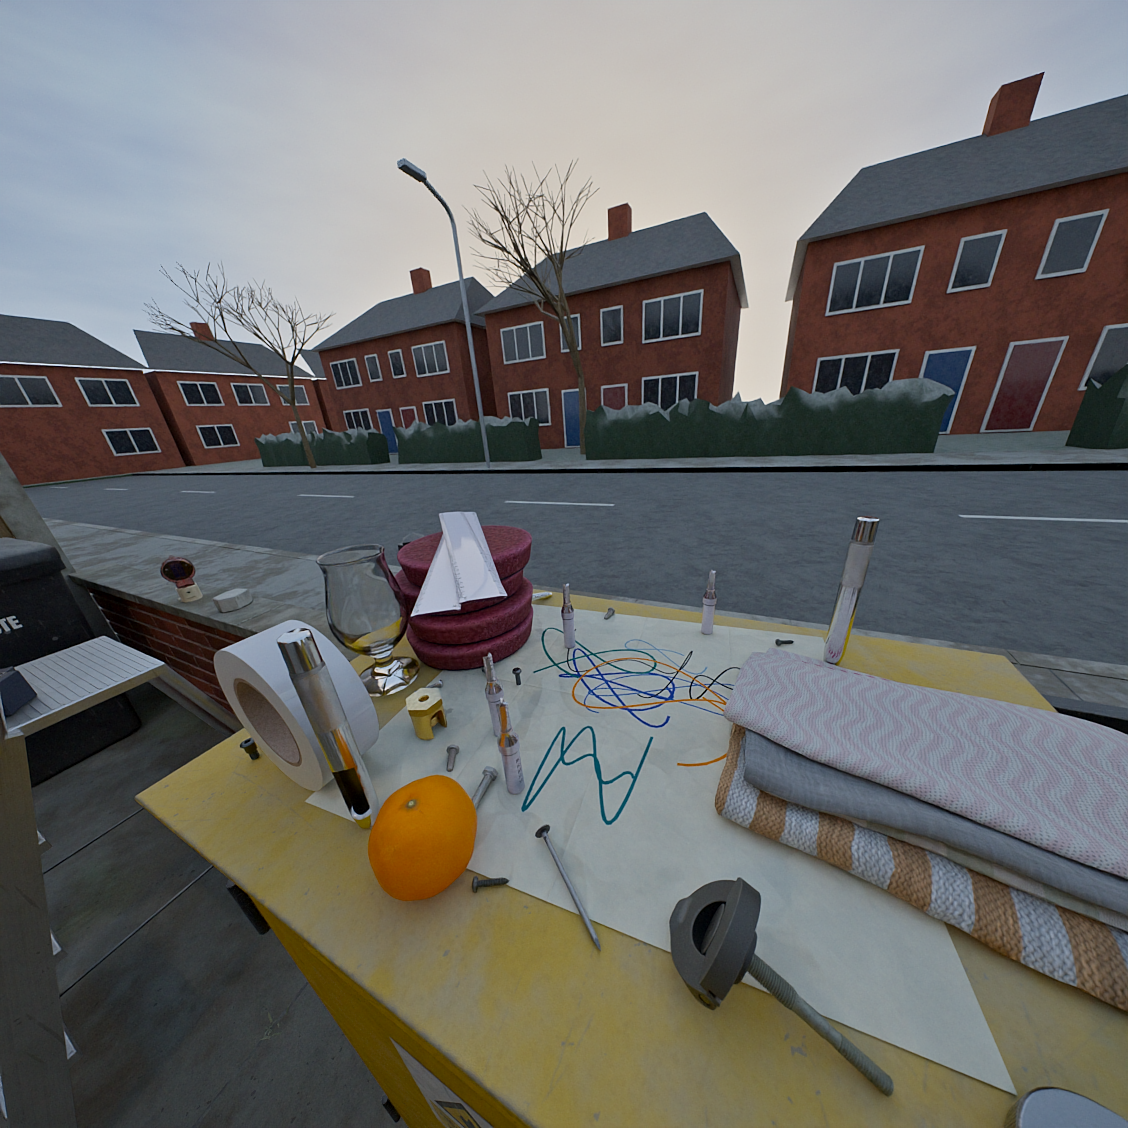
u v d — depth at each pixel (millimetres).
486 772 277
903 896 191
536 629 477
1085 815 204
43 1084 633
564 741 310
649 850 228
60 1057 647
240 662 242
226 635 1327
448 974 184
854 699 292
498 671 403
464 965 186
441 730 330
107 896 1087
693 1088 148
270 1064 774
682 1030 162
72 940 995
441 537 459
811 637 420
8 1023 598
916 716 273
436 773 290
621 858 225
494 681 298
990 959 176
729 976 151
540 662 412
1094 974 161
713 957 156
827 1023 154
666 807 252
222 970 917
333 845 245
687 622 468
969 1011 161
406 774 291
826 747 248
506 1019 169
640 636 446
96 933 1005
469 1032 166
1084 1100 132
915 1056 152
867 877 199
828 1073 149
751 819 226
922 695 295
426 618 396
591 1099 147
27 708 641
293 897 219
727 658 396
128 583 1620
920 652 385
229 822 265
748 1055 155
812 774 239
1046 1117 129
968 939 183
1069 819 203
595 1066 155
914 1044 154
